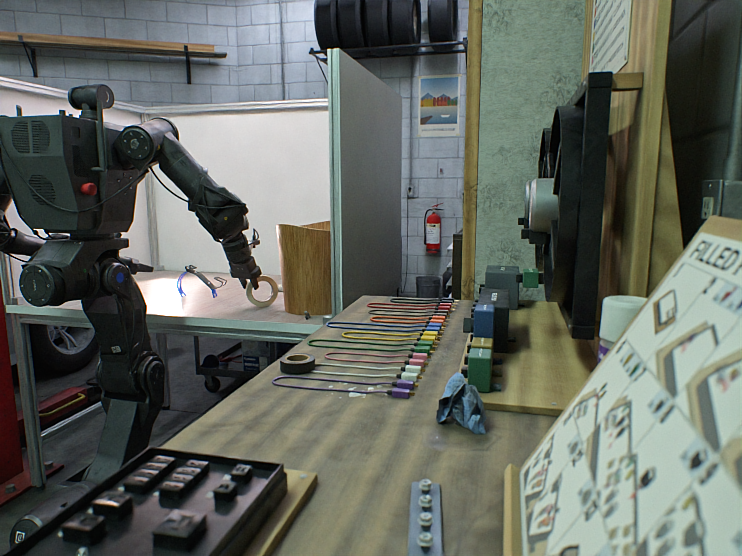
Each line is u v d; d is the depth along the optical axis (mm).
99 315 1663
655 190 698
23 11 5415
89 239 1541
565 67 1451
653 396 405
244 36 5945
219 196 1522
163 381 1786
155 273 2797
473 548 491
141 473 533
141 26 5709
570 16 1428
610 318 625
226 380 3454
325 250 1829
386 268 2281
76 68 5615
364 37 5201
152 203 2827
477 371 824
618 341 542
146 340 1765
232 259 1874
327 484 598
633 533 327
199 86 5952
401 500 567
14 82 2032
